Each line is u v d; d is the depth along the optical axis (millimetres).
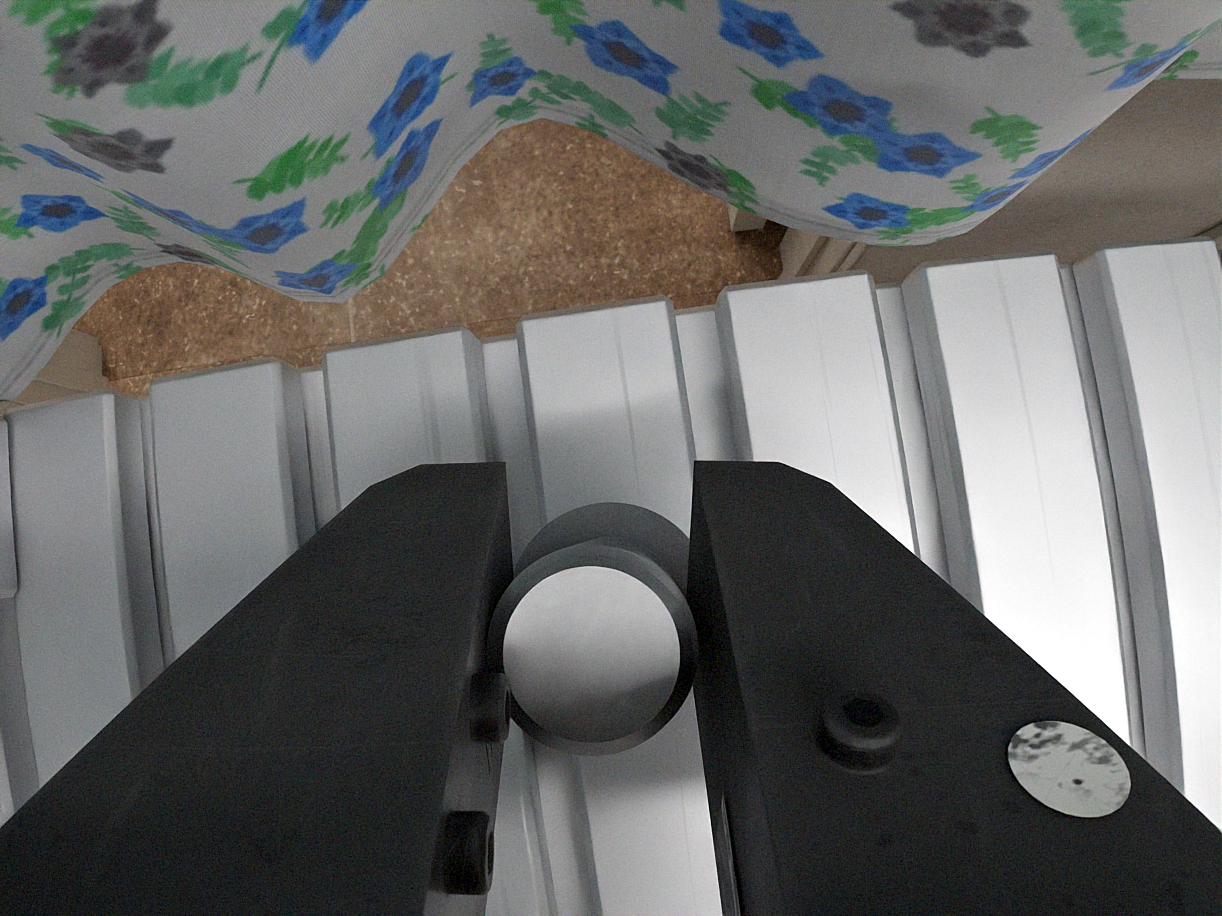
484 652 77
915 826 52
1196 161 536
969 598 139
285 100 91
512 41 120
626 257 1003
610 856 137
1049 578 137
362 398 145
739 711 65
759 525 85
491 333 1004
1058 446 138
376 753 59
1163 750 137
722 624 75
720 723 76
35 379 881
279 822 53
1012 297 141
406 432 144
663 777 137
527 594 76
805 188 128
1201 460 137
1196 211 654
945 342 141
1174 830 50
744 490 91
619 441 142
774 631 70
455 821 56
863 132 106
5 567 141
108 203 116
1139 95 431
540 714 75
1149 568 138
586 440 143
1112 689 134
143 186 92
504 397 156
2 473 144
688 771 137
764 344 142
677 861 136
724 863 70
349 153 111
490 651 77
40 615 145
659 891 136
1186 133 485
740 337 143
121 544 146
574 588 76
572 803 149
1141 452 138
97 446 147
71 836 51
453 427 144
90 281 144
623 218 1007
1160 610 136
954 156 106
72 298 143
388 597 75
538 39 119
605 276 1002
